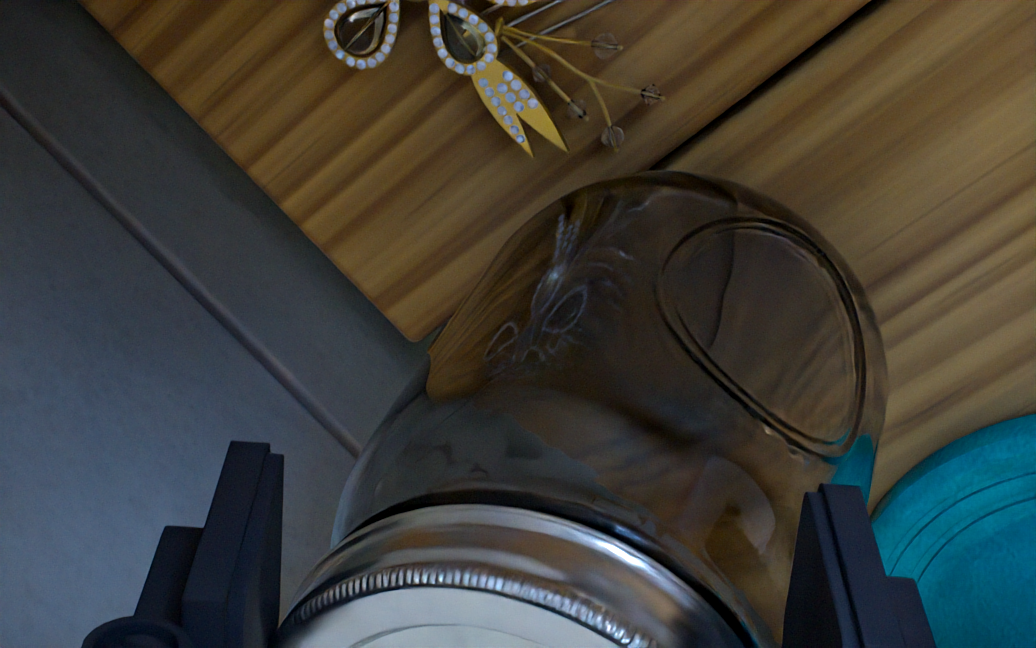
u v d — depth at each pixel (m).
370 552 0.252
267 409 0.599
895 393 0.363
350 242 0.381
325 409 0.617
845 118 0.339
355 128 0.368
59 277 0.564
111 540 0.525
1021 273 0.344
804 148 0.344
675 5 0.337
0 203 0.564
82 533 0.519
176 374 0.578
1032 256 0.342
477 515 0.251
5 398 0.525
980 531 0.362
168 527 0.249
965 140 0.335
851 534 0.246
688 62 0.342
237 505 0.240
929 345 0.356
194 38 0.368
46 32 0.617
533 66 0.345
